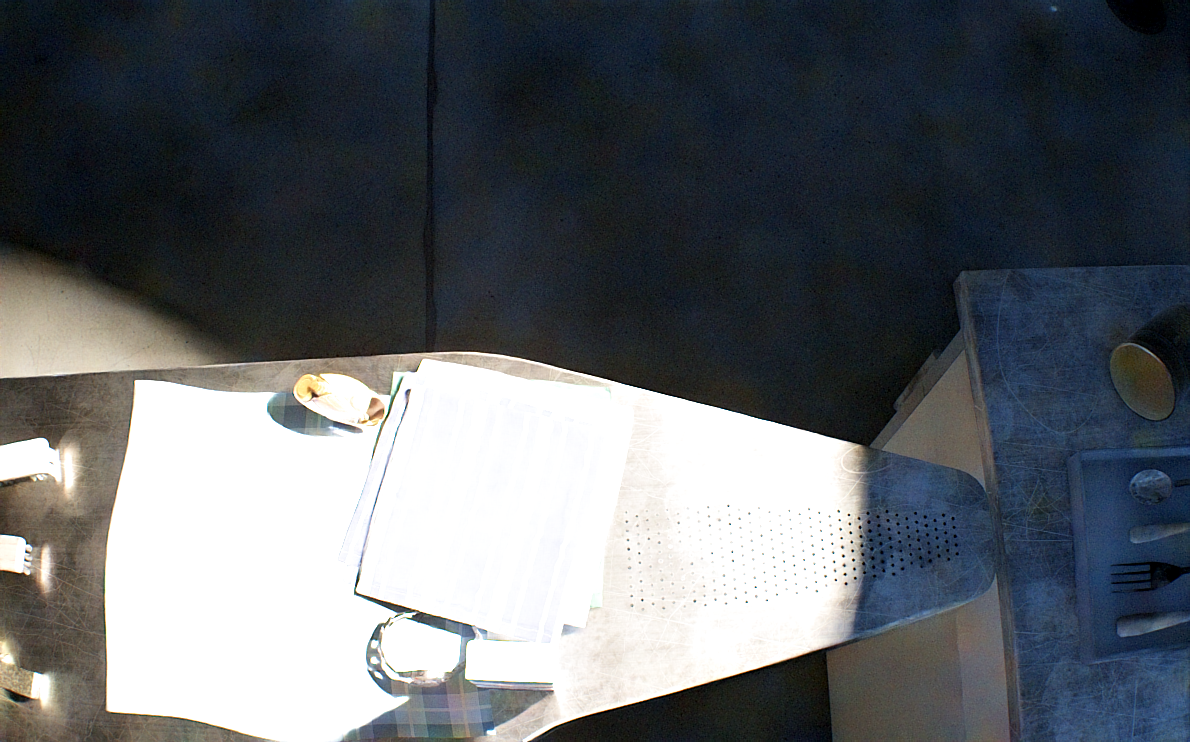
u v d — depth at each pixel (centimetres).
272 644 78.7
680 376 183.1
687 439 83.9
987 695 87.2
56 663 77.8
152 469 83.1
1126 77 204.5
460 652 78.5
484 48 205.1
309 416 84.5
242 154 198.1
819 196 194.2
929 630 104.4
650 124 199.2
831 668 149.6
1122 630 79.4
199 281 189.6
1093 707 78.0
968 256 190.3
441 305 187.6
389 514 80.8
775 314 186.7
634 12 207.8
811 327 185.9
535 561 79.5
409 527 80.4
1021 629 80.5
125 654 78.1
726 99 201.0
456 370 84.8
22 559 78.5
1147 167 197.1
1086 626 78.5
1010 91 202.4
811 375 183.0
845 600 79.6
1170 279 90.4
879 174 195.7
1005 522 83.4
